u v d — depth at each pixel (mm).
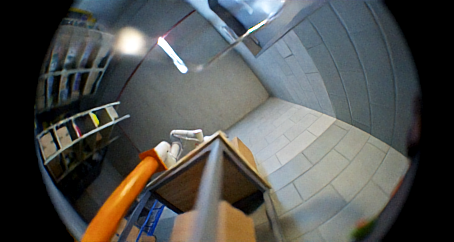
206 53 2408
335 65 491
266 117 1927
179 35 2244
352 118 574
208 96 2696
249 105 2764
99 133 1521
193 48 2362
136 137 3003
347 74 434
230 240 264
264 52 1308
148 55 147
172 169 732
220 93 2680
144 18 1971
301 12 405
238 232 325
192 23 2162
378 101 271
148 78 2523
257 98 2717
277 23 860
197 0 1401
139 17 1931
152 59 167
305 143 914
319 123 947
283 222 500
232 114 2824
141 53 128
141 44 120
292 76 1138
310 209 455
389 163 179
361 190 276
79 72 943
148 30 2119
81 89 1334
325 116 941
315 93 927
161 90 2628
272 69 1493
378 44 121
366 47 201
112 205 248
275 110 1893
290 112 1506
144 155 669
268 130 1559
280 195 693
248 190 790
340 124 725
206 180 357
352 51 302
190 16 2095
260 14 934
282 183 770
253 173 739
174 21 2110
